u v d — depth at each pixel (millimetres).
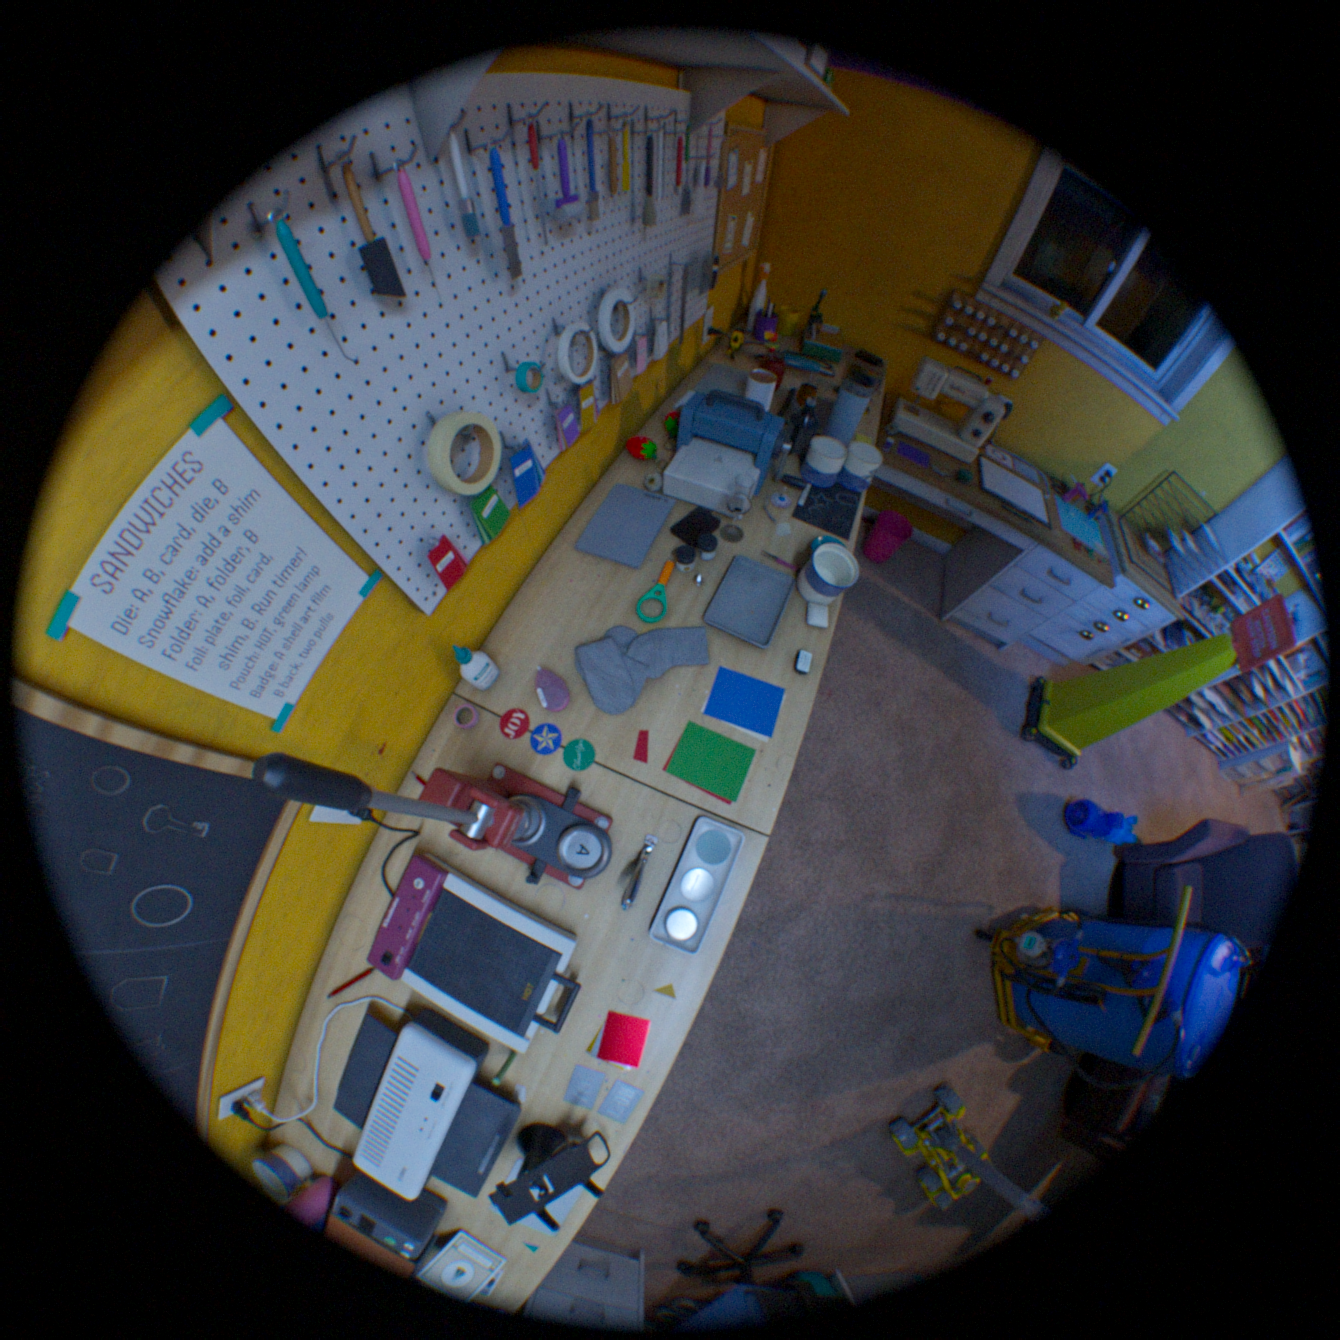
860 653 1769
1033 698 1663
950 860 1431
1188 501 953
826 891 1391
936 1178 801
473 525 548
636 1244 784
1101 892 1341
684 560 773
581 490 860
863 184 743
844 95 468
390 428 343
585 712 698
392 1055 400
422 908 513
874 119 515
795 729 700
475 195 247
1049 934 1122
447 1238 299
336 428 286
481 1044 470
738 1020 1209
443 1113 371
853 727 1637
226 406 189
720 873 604
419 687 608
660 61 240
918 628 1835
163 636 209
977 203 626
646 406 964
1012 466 1311
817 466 879
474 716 672
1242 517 730
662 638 742
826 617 769
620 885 596
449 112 132
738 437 799
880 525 1766
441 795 446
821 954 1302
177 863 243
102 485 119
